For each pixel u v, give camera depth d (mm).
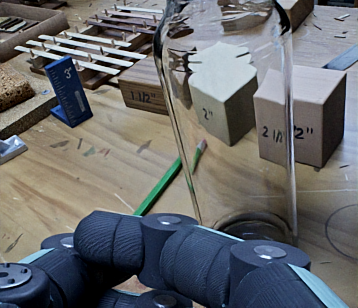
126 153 427
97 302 158
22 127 500
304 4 576
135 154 423
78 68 546
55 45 633
